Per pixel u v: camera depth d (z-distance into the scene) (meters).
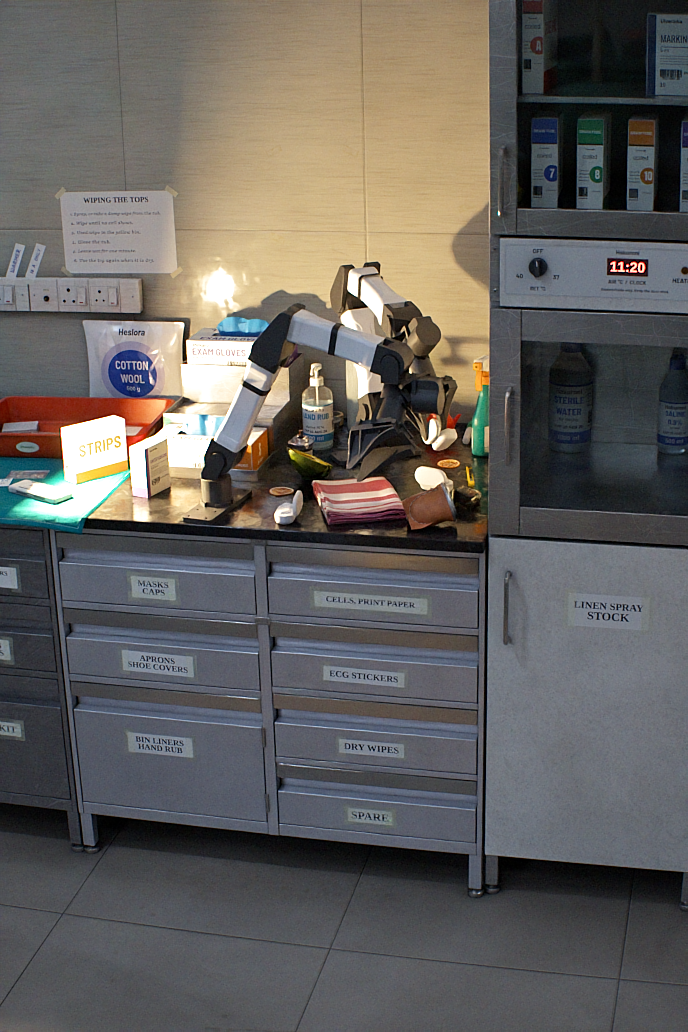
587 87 3.018
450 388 3.293
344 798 3.403
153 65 3.712
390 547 3.151
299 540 3.191
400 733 3.318
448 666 3.236
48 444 3.638
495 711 3.246
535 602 3.142
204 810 3.498
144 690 3.424
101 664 3.426
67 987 3.139
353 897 3.434
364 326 3.557
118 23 3.695
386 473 3.504
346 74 3.618
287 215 3.768
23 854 3.616
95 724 3.485
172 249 3.863
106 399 3.887
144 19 3.677
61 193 3.877
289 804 3.441
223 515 3.275
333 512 3.211
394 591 3.205
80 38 3.728
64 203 3.884
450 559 3.153
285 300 3.844
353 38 3.584
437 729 3.327
